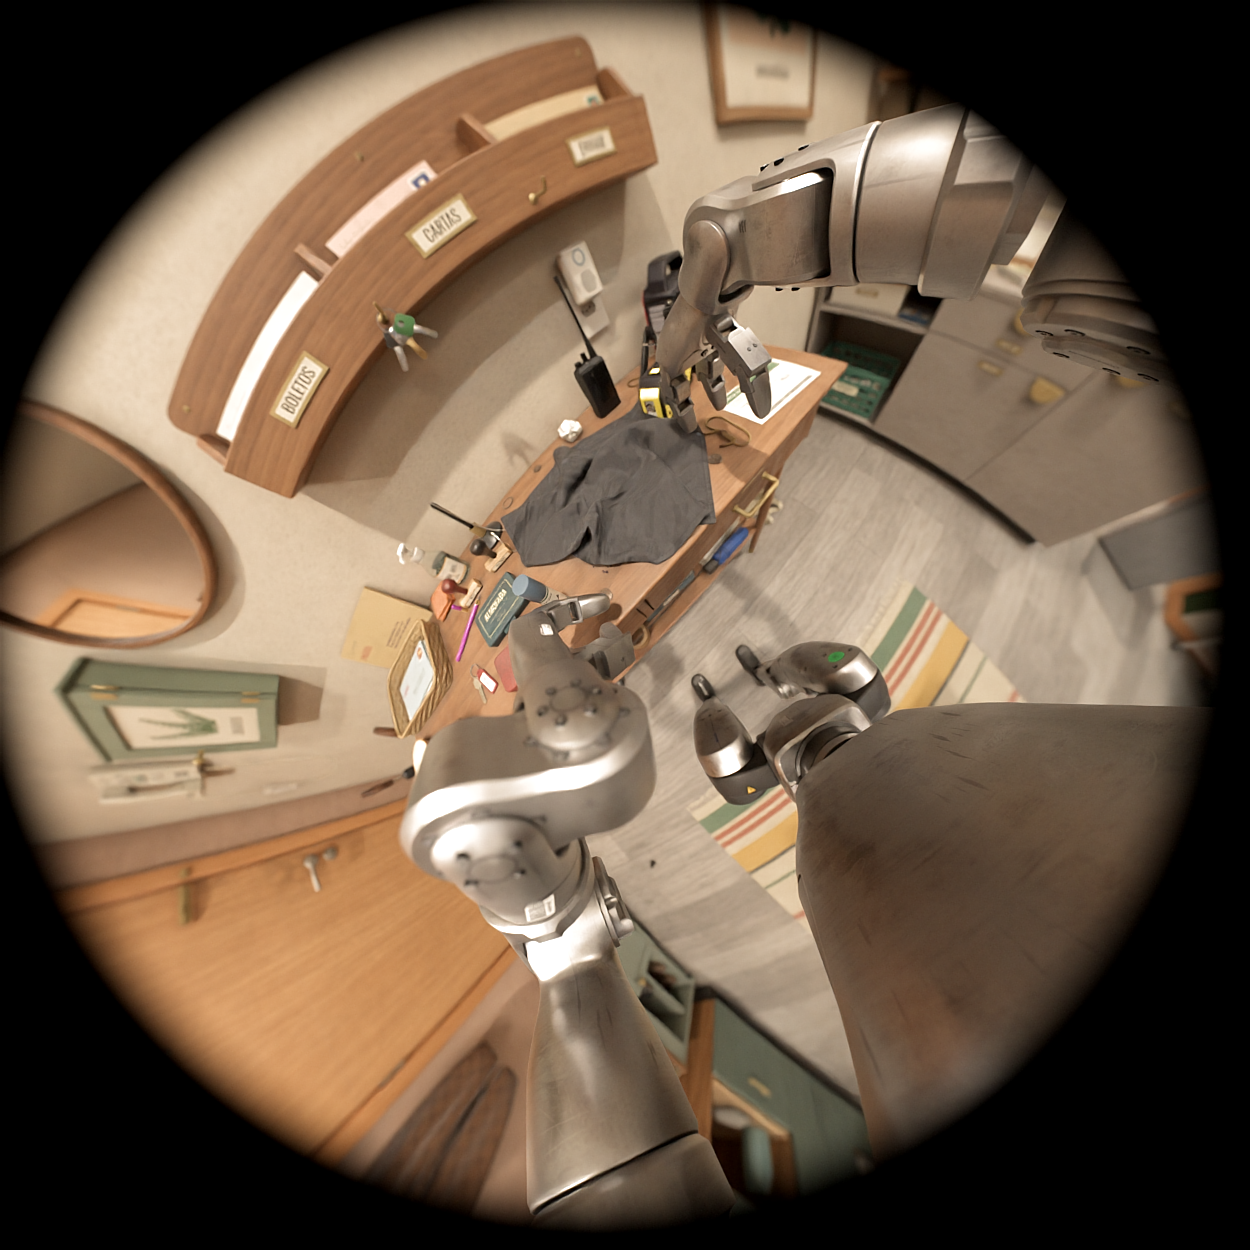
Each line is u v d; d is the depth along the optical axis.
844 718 0.177
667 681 0.981
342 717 0.463
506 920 0.056
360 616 0.366
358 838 0.521
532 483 0.417
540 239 0.136
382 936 0.305
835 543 0.771
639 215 0.137
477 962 0.401
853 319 0.466
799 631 0.789
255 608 0.199
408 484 0.306
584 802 0.058
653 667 1.020
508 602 0.341
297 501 0.190
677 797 0.838
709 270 0.063
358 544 0.300
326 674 0.370
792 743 0.197
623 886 0.797
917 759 0.062
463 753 0.059
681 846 0.765
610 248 0.176
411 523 0.353
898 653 0.577
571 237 0.146
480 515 0.447
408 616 0.440
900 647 0.577
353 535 0.285
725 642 0.913
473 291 0.159
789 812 0.631
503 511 0.436
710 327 0.110
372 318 0.101
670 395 0.200
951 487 0.498
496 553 0.375
